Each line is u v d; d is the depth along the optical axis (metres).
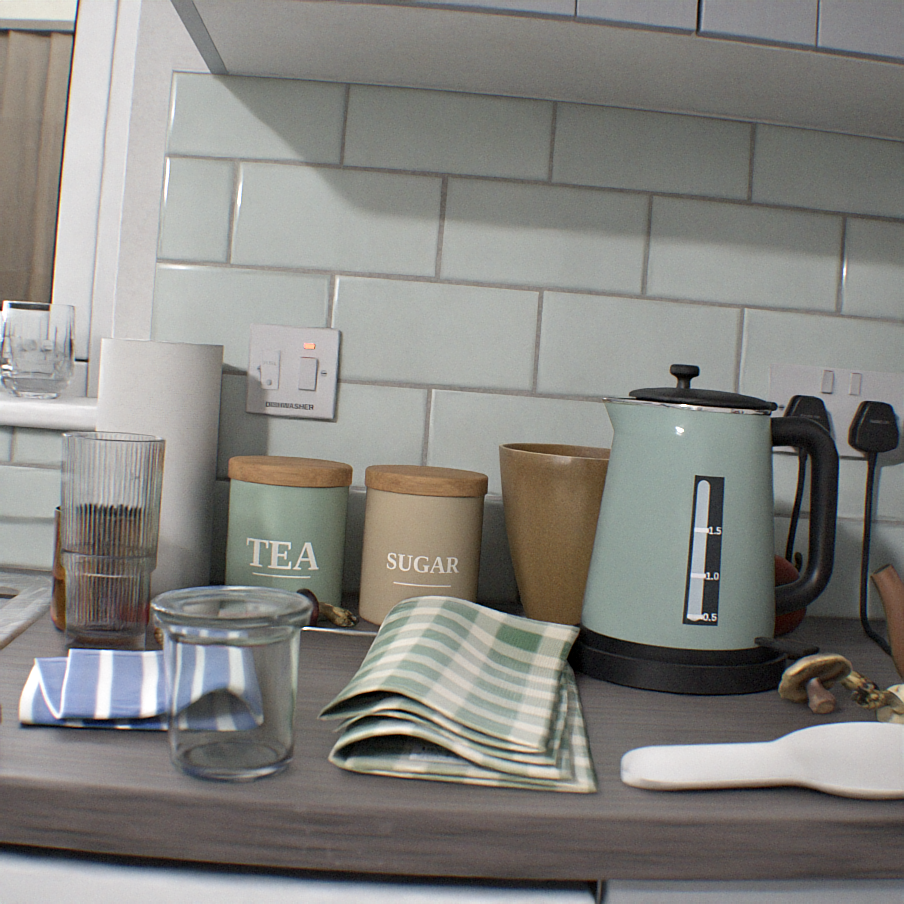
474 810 0.677
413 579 1.112
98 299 1.427
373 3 0.945
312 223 1.245
